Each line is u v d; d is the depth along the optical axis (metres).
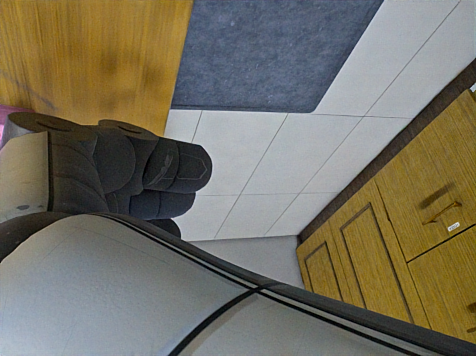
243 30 1.129
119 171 0.112
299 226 2.508
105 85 0.167
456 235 1.430
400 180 1.668
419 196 1.571
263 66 1.263
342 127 1.640
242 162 1.743
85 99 0.172
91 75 0.161
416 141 1.584
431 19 1.220
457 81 1.476
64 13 0.136
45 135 0.087
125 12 0.140
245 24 1.112
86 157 0.087
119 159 0.111
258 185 1.950
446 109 1.449
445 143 1.454
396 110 1.602
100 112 0.180
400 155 1.667
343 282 2.054
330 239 2.165
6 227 0.052
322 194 2.162
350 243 1.996
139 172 0.123
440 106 1.549
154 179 0.127
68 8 0.135
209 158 0.139
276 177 1.911
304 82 1.358
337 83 1.401
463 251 1.385
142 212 0.154
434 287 1.504
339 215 2.084
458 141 1.402
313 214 2.379
